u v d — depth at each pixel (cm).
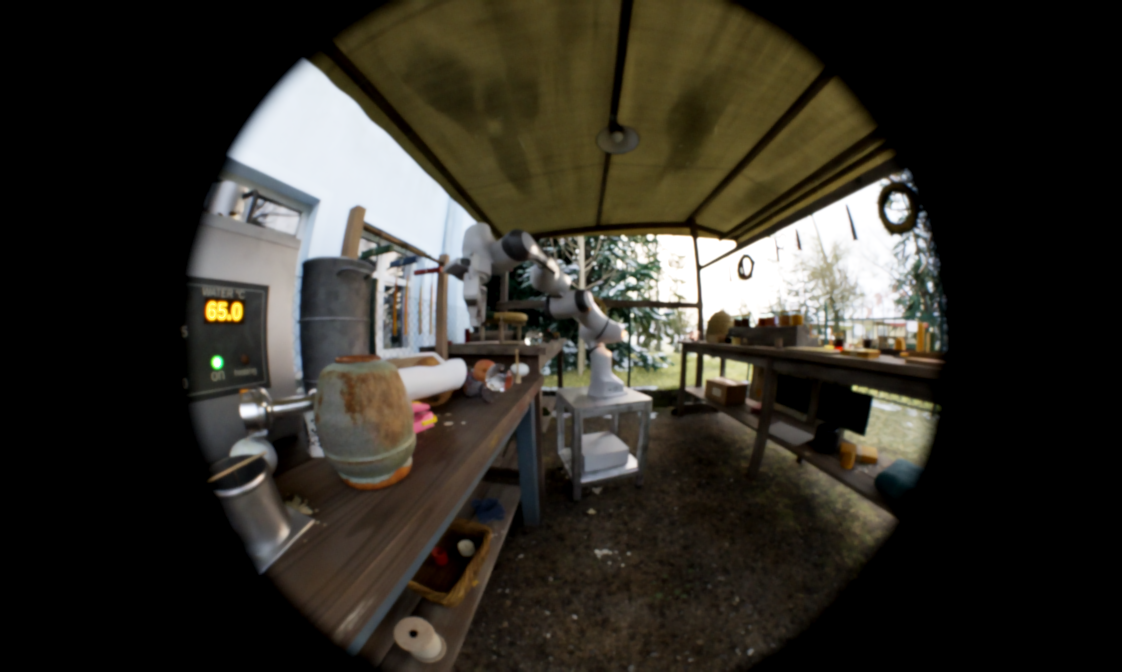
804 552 36.4
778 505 69.4
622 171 145.7
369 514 13.1
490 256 63.8
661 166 134.5
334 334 26.3
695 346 191.0
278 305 17.1
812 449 68.0
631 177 152.8
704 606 35.3
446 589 34.6
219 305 7.5
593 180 158.5
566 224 237.9
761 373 163.4
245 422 8.5
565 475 131.1
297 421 19.4
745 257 189.4
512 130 94.7
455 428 36.2
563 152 121.0
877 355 35.8
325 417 14.0
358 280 29.8
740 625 22.5
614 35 41.0
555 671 20.6
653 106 80.3
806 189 100.8
